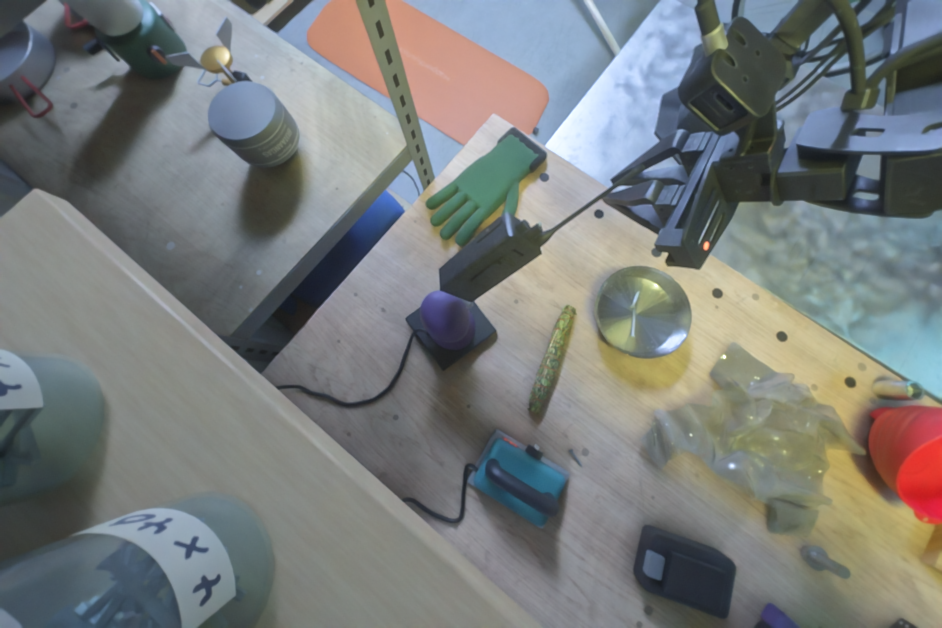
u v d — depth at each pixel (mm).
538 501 473
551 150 720
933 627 510
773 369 590
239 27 701
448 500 559
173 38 658
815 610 517
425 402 590
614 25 1838
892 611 515
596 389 589
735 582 527
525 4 1878
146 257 603
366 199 637
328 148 640
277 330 945
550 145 722
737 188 273
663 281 597
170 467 181
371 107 656
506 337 610
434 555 170
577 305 619
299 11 1900
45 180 639
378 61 469
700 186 265
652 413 579
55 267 205
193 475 180
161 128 656
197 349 193
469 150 687
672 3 790
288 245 602
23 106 673
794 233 672
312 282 860
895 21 225
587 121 732
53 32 708
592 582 531
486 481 526
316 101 661
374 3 413
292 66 679
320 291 871
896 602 517
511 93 1751
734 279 623
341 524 174
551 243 644
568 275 631
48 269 205
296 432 183
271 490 178
